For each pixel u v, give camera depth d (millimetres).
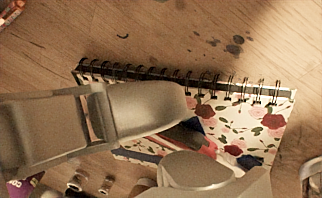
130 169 461
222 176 60
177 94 109
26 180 559
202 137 284
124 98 101
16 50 312
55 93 100
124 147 377
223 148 302
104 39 256
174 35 227
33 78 343
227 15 200
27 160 81
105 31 248
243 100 236
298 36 196
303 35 195
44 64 315
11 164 85
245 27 203
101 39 257
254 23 199
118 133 103
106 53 268
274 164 319
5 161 86
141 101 103
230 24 205
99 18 240
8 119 79
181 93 111
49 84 342
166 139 286
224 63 232
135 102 102
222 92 239
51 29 269
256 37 206
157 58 251
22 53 313
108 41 256
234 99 240
